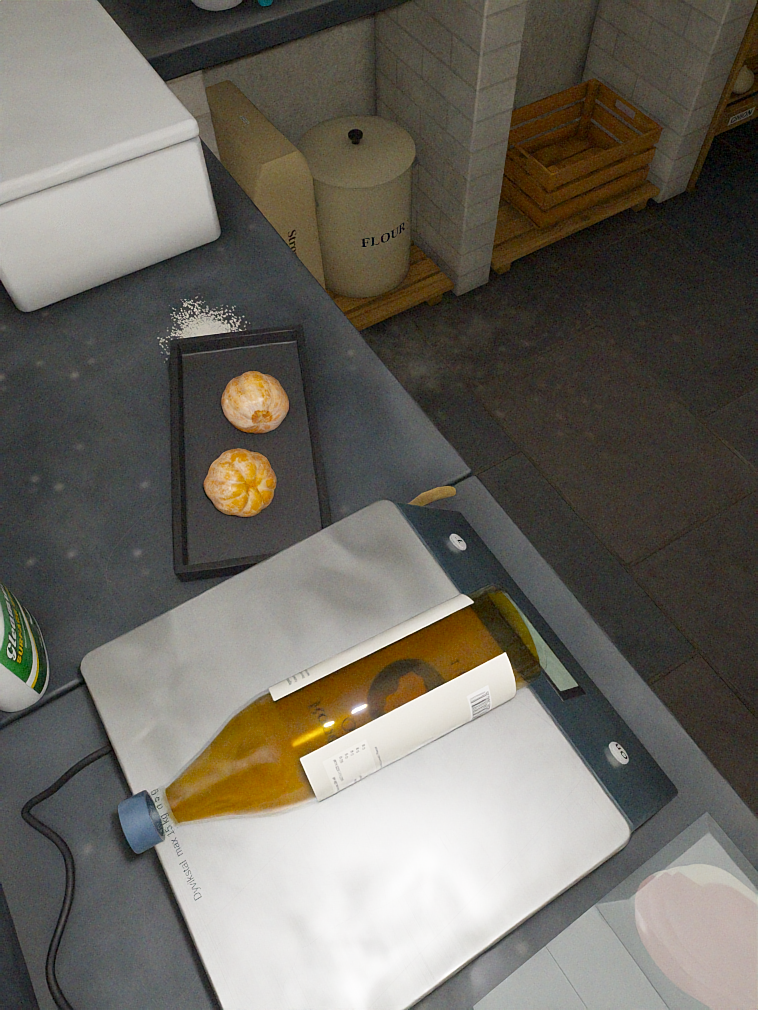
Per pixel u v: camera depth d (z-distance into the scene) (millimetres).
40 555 759
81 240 897
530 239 2246
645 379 2040
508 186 2290
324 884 505
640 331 2131
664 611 1691
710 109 2199
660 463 1898
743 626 1671
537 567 747
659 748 656
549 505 1837
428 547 646
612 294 2208
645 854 613
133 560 755
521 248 2226
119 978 573
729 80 2145
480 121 1767
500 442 1936
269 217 1705
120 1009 563
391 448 824
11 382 877
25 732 668
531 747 550
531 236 2253
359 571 624
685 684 1604
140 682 577
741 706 1579
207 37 1260
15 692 645
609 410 1987
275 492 787
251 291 952
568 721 580
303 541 640
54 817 632
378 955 484
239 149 1647
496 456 1914
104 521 779
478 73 1668
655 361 2073
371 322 2084
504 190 2316
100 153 838
